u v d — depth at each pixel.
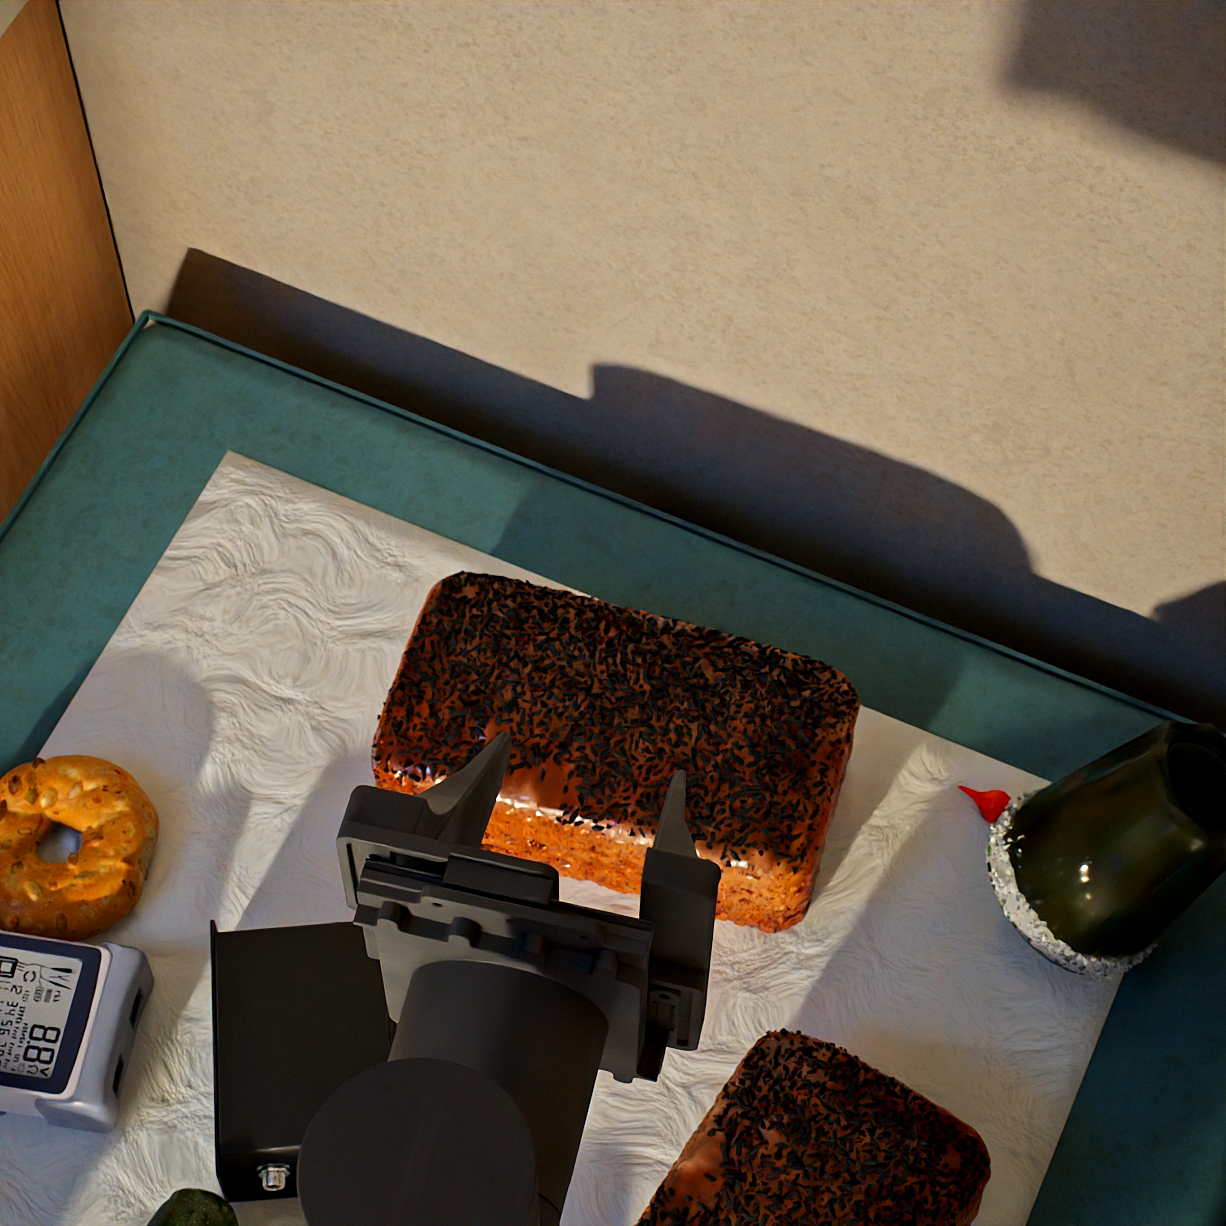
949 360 1.233
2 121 1.298
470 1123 0.658
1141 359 1.173
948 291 1.192
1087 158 1.085
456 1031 0.739
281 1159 1.142
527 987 0.745
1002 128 1.092
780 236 1.212
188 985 1.214
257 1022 1.160
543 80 1.195
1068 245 1.133
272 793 1.260
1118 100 1.051
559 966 0.740
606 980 0.739
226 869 1.241
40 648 1.297
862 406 1.292
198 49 1.289
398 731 1.198
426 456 1.351
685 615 1.308
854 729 1.278
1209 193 1.071
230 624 1.303
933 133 1.112
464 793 0.806
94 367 1.502
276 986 1.168
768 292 1.250
